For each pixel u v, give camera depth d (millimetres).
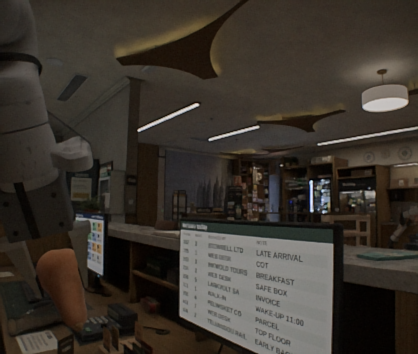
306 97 4764
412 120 5735
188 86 4434
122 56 3360
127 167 3992
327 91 4481
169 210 8705
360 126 6302
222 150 9270
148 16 2747
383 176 7195
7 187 319
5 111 289
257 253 724
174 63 3506
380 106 3765
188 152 9215
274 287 677
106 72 3941
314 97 4750
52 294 396
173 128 6796
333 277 568
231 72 3948
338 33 2945
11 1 258
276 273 676
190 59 3407
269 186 10746
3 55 292
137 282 1490
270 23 2835
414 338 518
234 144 8396
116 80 4204
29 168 312
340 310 559
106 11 2655
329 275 574
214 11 2672
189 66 3582
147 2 2543
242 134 7266
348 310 840
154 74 4025
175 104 5219
